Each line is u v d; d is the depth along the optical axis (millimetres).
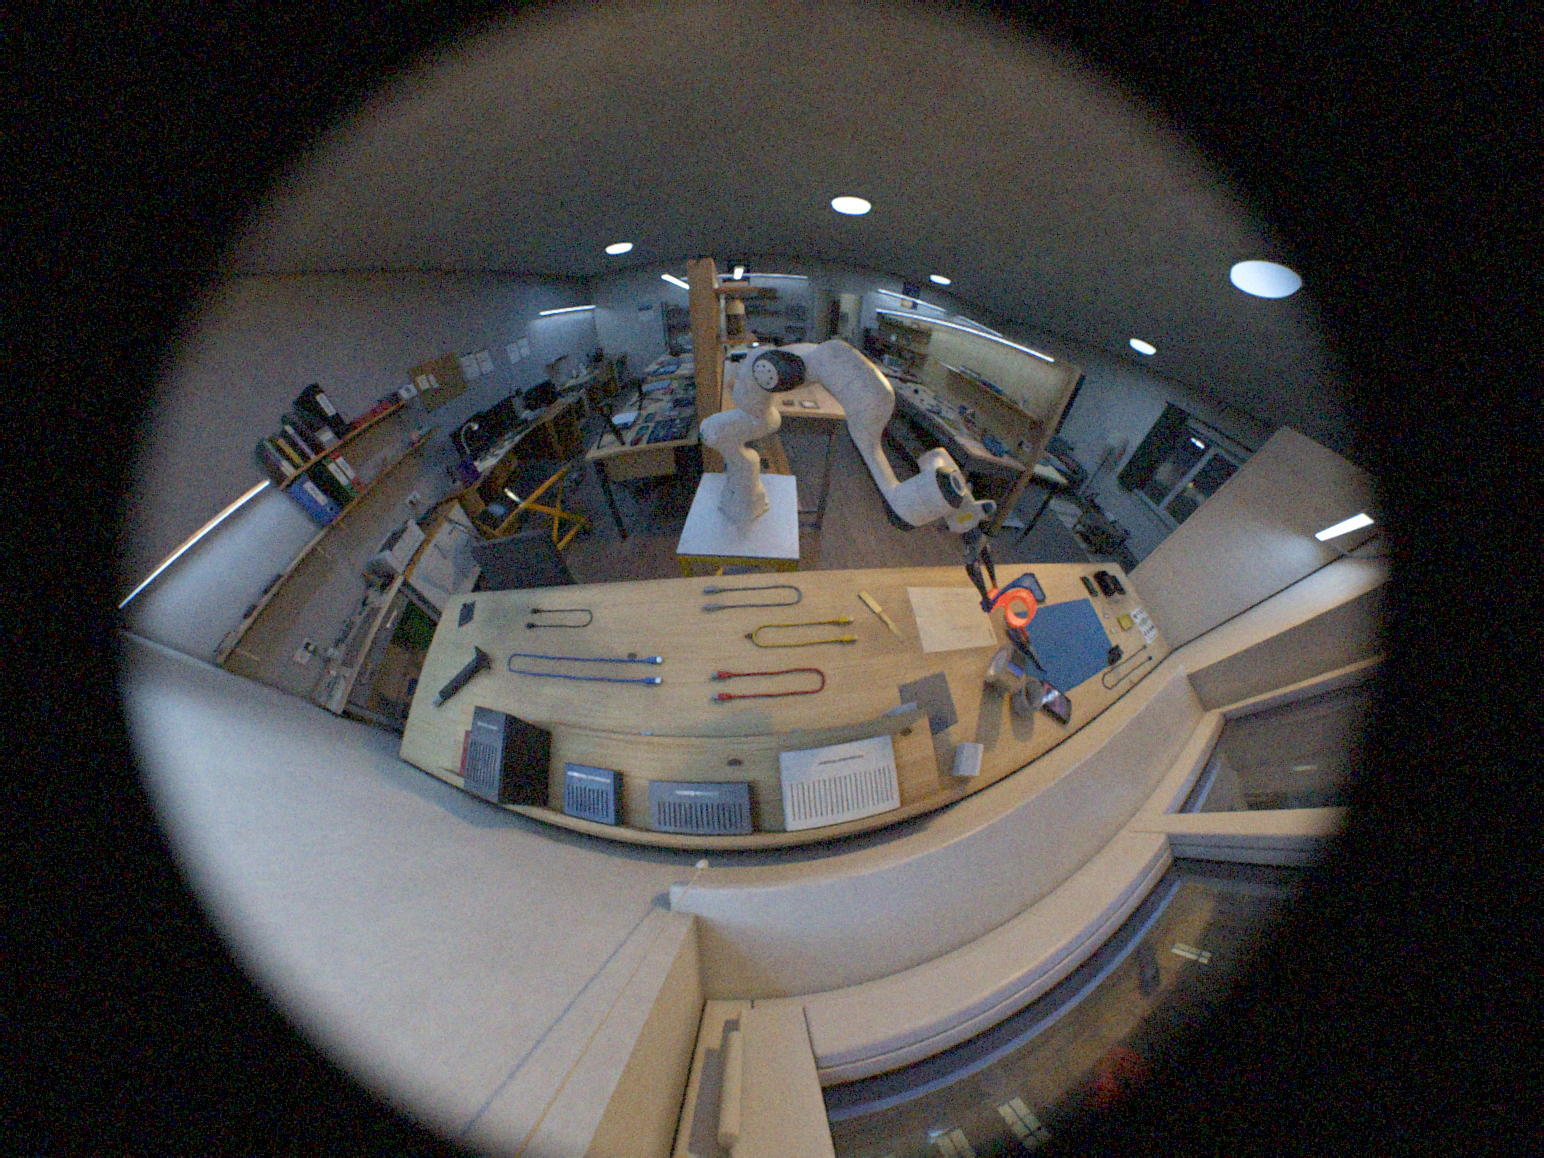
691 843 345
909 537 2100
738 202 1077
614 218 1040
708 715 613
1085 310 968
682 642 717
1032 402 1242
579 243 1330
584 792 383
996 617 737
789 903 182
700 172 629
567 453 3050
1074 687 551
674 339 4231
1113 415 1856
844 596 793
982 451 1547
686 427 1586
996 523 2035
